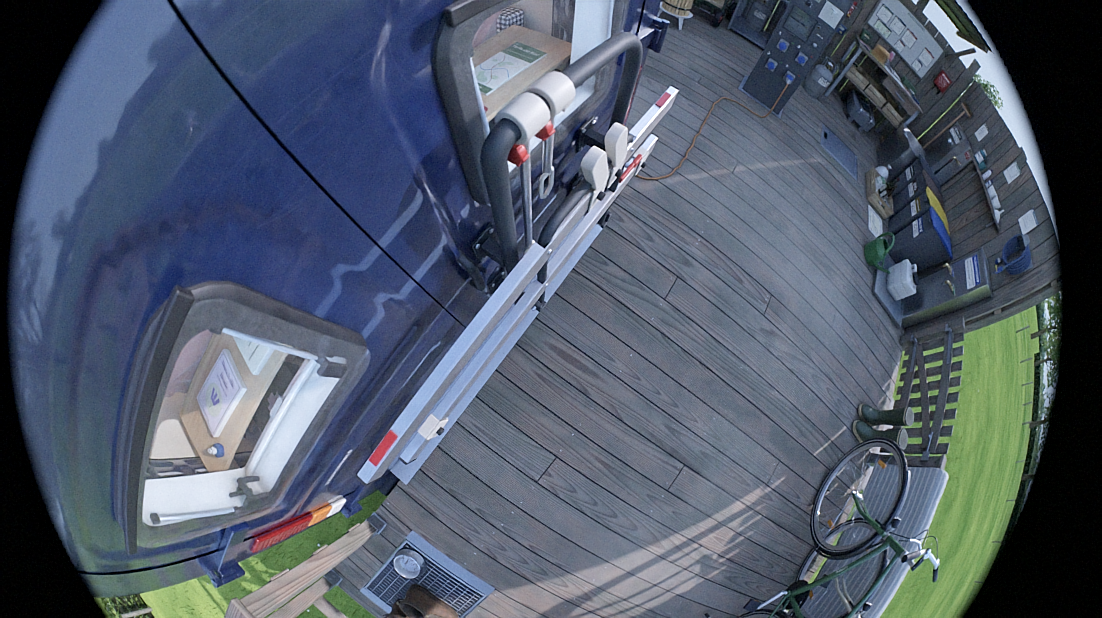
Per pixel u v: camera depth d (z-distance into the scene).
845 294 1.559
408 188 0.409
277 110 0.183
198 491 0.313
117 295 0.109
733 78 2.042
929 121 1.256
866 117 1.809
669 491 1.325
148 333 0.150
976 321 0.675
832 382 1.424
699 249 1.624
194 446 0.539
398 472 1.353
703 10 2.219
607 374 1.470
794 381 1.435
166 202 0.130
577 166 0.987
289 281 0.320
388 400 0.814
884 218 1.719
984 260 0.569
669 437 1.391
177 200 0.139
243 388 0.525
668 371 1.469
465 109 0.387
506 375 1.473
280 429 0.515
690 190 1.717
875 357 1.443
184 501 0.263
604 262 1.604
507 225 0.543
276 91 0.170
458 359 0.580
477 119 0.423
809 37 1.172
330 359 0.553
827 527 1.180
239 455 0.687
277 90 0.170
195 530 0.249
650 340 1.507
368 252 0.417
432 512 1.308
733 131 1.861
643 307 1.547
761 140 1.853
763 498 1.280
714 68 2.064
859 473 1.249
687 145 1.807
